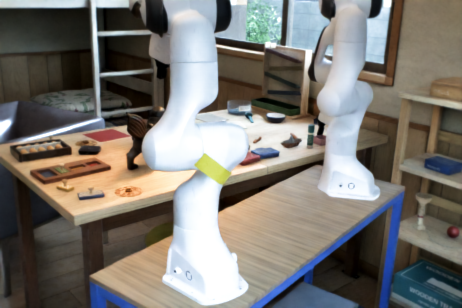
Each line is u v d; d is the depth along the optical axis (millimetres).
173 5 1216
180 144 1185
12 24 4099
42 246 2940
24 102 3057
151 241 2045
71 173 1842
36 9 4183
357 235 2651
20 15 4119
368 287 2637
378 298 2362
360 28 1735
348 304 2046
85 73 4577
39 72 4324
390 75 2427
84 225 1668
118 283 1297
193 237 1267
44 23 4251
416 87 2346
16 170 1920
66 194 1703
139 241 3030
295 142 2315
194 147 1197
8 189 2344
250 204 1785
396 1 2338
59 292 2515
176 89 1190
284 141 2284
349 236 1652
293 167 2125
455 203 2282
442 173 2066
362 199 1855
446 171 2049
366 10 1794
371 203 1825
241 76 3256
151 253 1445
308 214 1721
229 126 1247
